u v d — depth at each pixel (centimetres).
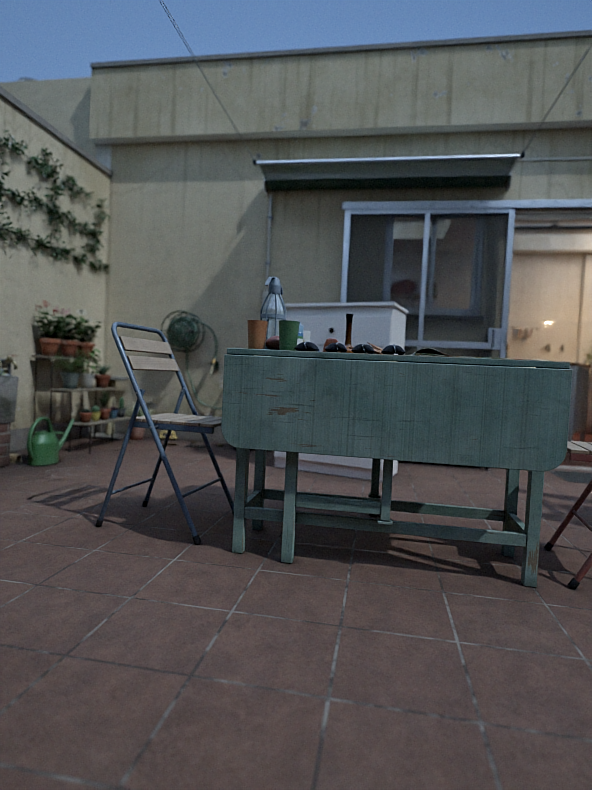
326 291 429.3
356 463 319.1
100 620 128.7
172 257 452.9
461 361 158.0
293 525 172.3
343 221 425.0
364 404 161.3
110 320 465.4
